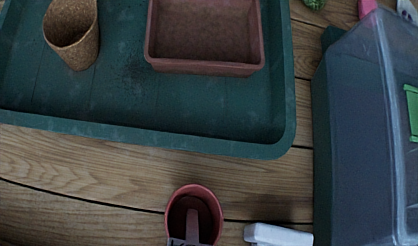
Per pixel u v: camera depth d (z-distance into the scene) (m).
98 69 0.415
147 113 0.406
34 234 0.349
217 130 0.409
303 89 0.444
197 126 0.408
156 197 0.383
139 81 0.416
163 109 0.409
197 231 0.323
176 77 0.423
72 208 0.366
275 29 0.435
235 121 0.415
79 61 0.380
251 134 0.412
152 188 0.385
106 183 0.380
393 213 0.363
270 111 0.420
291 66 0.400
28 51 0.412
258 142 0.407
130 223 0.370
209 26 0.446
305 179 0.408
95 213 0.368
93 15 0.385
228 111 0.418
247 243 0.378
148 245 0.366
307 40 0.469
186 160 0.399
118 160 0.390
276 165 0.409
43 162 0.377
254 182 0.400
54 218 0.359
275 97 0.413
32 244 0.345
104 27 0.433
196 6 0.445
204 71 0.411
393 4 0.533
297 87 0.444
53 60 0.412
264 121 0.419
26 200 0.360
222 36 0.444
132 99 0.408
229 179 0.398
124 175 0.386
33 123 0.344
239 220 0.393
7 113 0.342
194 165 0.398
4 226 0.345
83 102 0.400
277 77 0.414
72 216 0.363
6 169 0.366
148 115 0.405
